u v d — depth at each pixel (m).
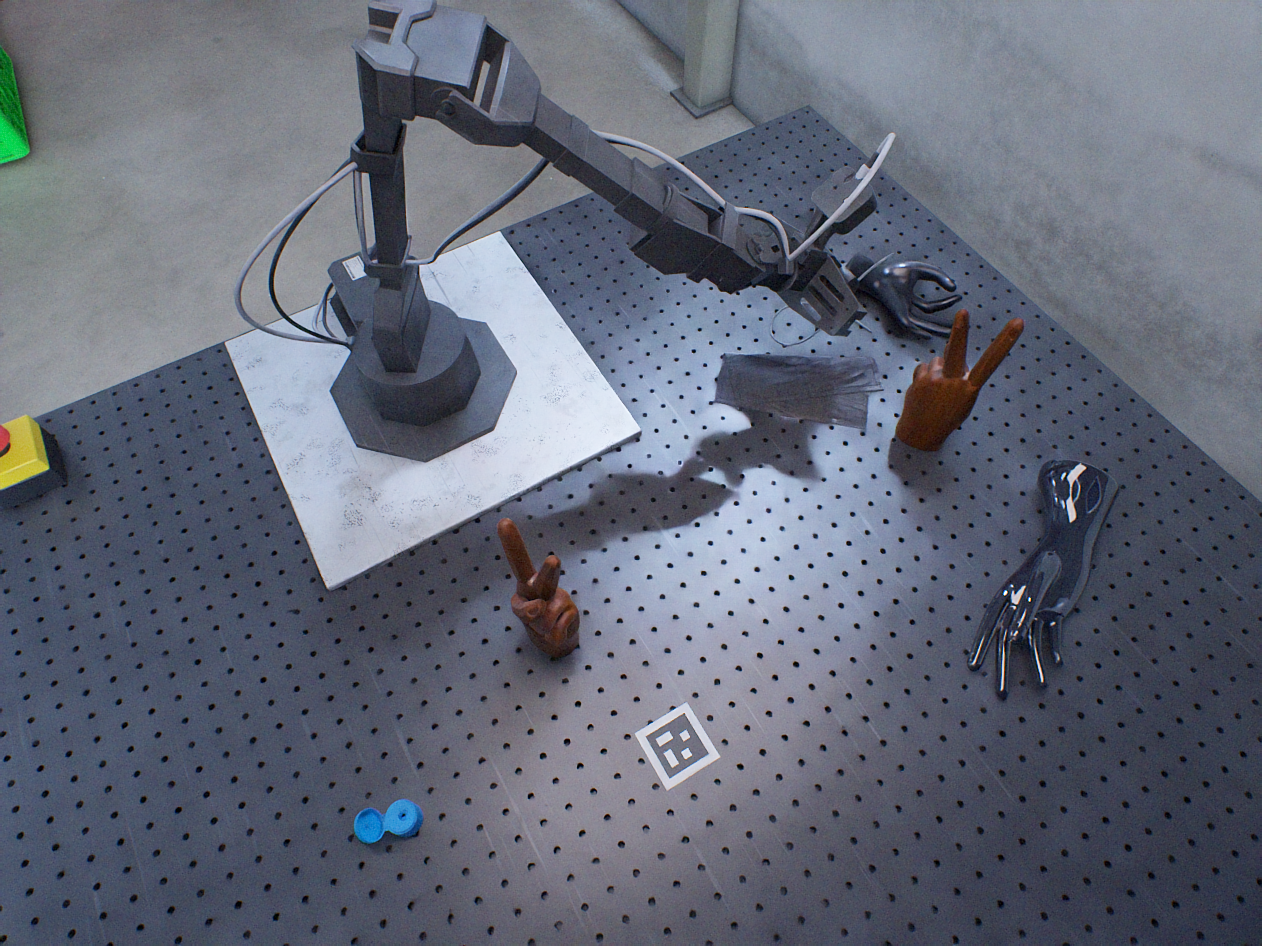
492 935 0.662
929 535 0.849
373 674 0.776
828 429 0.920
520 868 0.687
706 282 1.041
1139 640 0.788
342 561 0.826
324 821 0.708
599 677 0.773
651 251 0.714
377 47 0.551
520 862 0.690
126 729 0.750
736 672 0.774
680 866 0.687
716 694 0.763
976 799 0.713
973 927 0.662
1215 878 0.680
